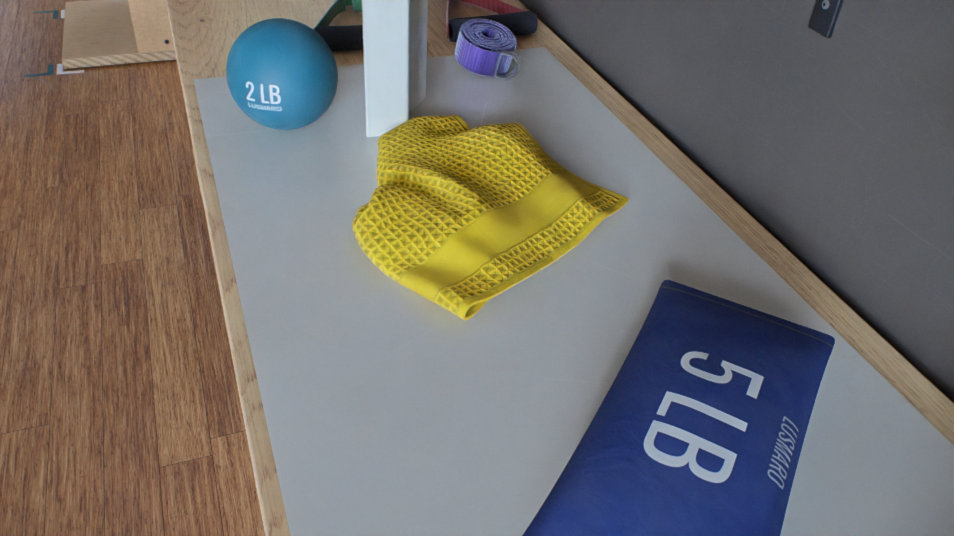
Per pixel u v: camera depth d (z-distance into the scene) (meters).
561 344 0.633
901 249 0.653
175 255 2.097
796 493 0.534
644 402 0.532
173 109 2.712
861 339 0.662
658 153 0.885
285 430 0.549
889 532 0.515
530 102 0.962
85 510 1.490
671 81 0.918
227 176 0.793
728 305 0.642
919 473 0.554
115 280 2.004
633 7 0.966
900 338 0.670
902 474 0.552
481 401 0.581
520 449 0.549
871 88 0.654
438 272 0.674
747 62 0.790
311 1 1.176
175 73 2.925
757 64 0.777
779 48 0.745
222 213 0.743
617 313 0.667
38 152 2.447
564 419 0.572
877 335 0.667
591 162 0.859
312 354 0.607
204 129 0.863
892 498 0.536
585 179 0.831
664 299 0.640
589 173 0.841
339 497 0.509
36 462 1.566
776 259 0.743
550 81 1.011
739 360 0.569
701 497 0.475
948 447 0.574
